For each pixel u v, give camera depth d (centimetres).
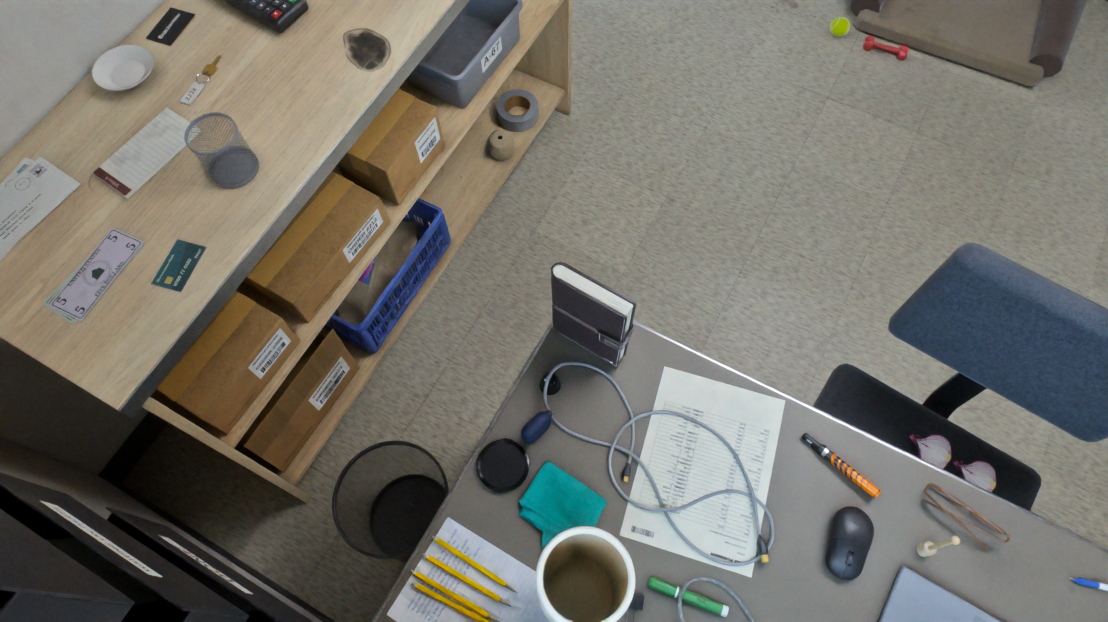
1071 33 239.9
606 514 117.6
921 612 109.1
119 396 108.6
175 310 114.4
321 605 181.8
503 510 118.2
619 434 121.9
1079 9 243.2
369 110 131.9
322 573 185.0
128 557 79.5
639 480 119.7
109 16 134.3
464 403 203.1
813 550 114.7
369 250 166.6
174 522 182.6
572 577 109.7
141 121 130.2
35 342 112.5
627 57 254.6
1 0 116.6
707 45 256.2
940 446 145.5
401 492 192.8
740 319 212.1
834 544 112.2
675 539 115.7
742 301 214.5
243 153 119.9
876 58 252.2
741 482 119.2
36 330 113.4
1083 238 221.1
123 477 195.5
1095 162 232.5
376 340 192.5
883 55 252.7
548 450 122.2
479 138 226.3
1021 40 245.3
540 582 83.5
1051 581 112.1
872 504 117.4
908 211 226.3
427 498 192.0
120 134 129.1
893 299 213.8
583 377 127.4
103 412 178.3
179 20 140.1
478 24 194.5
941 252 220.0
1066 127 238.5
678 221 226.3
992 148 235.6
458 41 192.1
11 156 127.6
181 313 114.1
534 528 116.9
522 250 223.1
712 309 213.6
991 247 220.4
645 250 222.3
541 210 229.0
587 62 254.0
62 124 130.3
